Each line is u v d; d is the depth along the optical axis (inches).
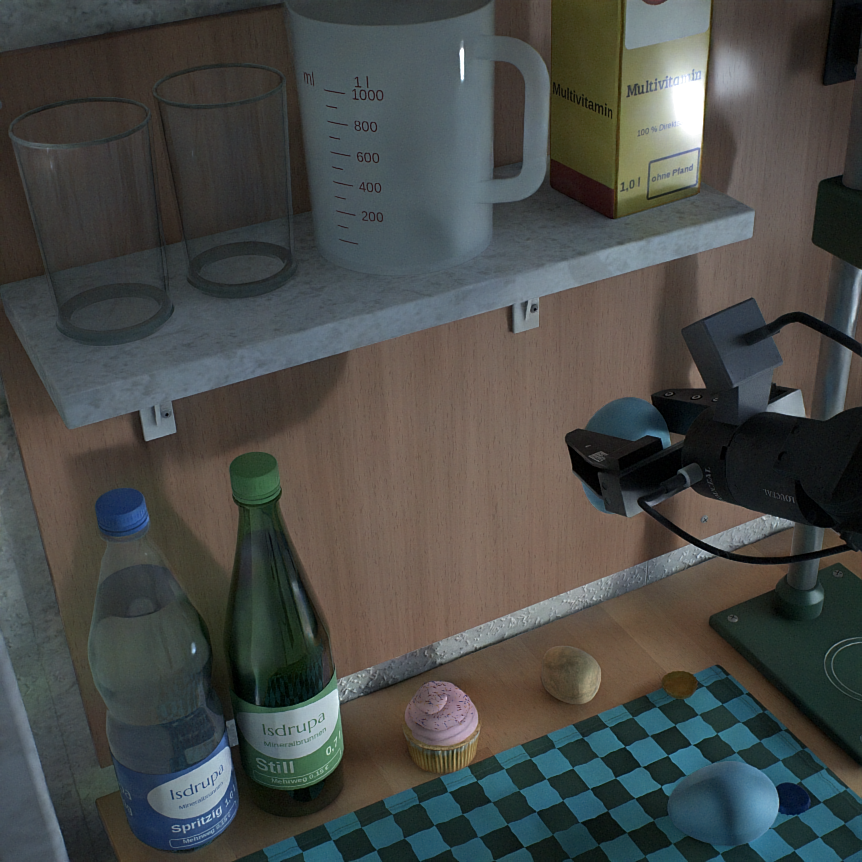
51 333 28.04
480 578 42.47
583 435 32.88
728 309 28.83
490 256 30.45
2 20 28.00
